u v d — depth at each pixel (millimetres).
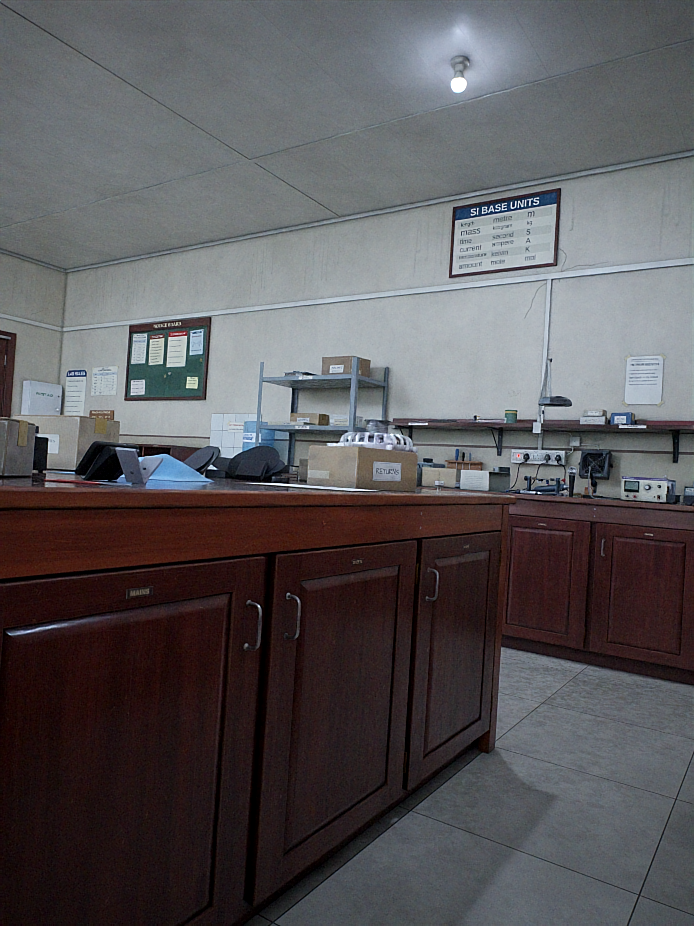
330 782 1489
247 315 5962
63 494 908
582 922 1440
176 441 6381
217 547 1169
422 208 5042
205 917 1178
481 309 4740
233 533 1201
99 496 955
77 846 953
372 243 5273
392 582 1685
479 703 2208
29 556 879
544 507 3686
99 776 980
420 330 4999
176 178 4883
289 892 1481
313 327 5551
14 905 877
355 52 3290
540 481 3952
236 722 1224
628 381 4170
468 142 4098
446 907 1463
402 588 1732
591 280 4331
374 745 1644
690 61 3195
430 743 1909
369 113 3839
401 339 5085
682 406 4002
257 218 5568
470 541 2091
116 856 1011
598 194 4334
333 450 1942
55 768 919
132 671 1022
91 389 7137
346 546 1544
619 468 4179
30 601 880
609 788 2096
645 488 3505
